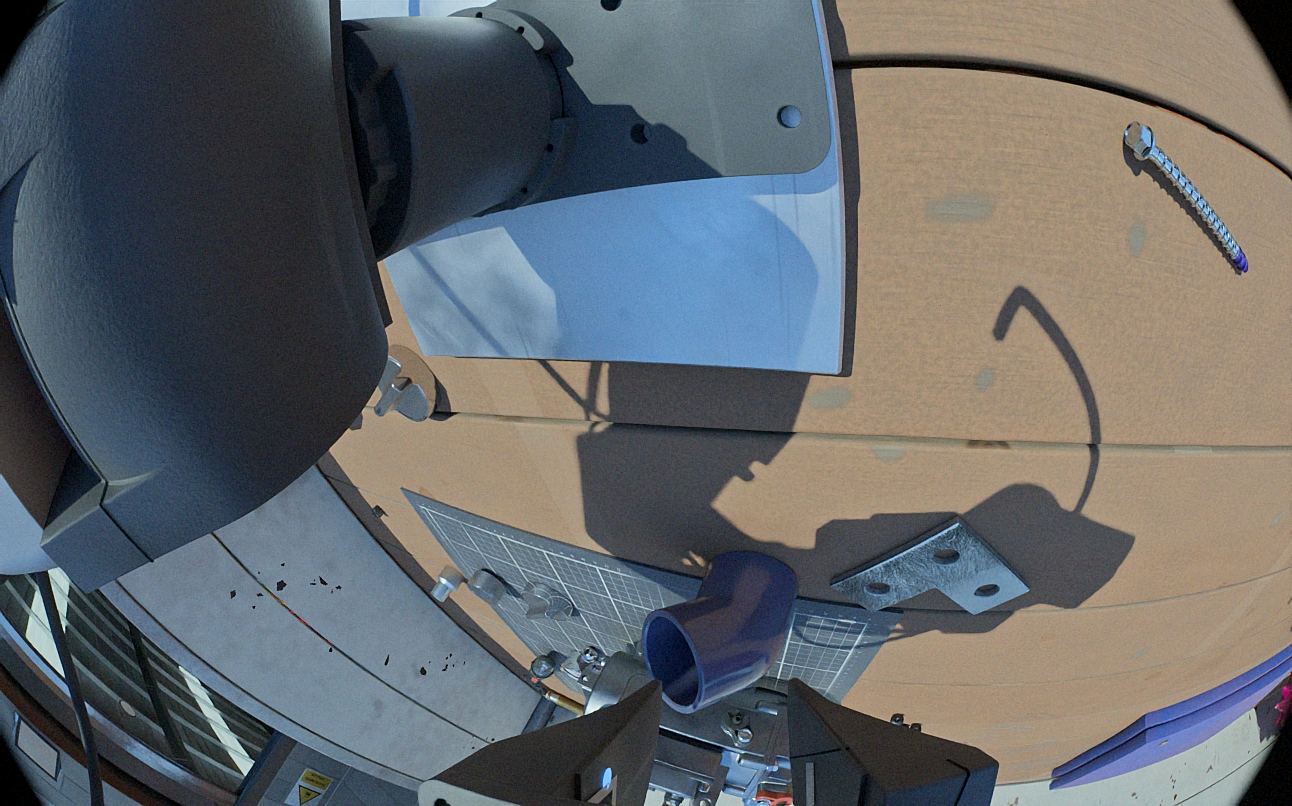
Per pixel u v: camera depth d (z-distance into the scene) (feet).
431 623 2.315
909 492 0.564
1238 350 0.171
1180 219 0.178
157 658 18.018
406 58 0.190
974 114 0.269
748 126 0.307
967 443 0.488
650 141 0.345
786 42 0.249
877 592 0.712
